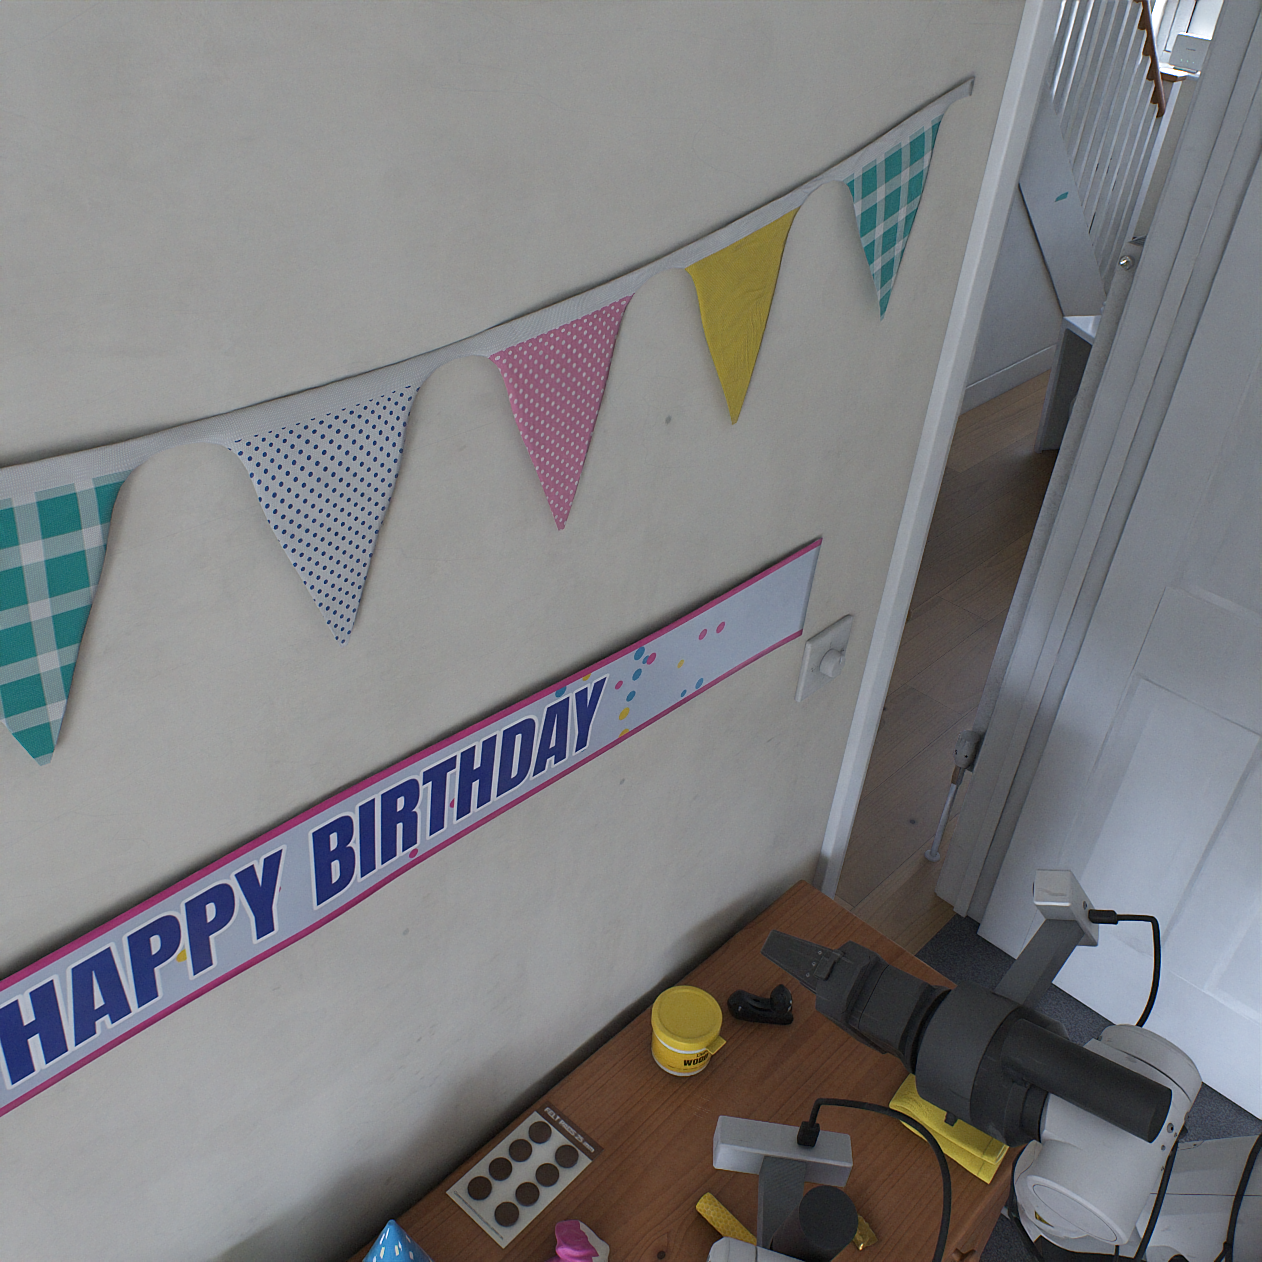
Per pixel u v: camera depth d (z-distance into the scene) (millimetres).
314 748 870
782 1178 809
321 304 705
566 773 1132
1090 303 5491
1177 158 1881
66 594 659
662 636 1132
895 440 1330
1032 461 4712
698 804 1378
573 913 1275
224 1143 1005
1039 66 1158
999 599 3882
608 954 1382
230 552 737
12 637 647
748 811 1491
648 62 809
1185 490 2024
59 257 584
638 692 1154
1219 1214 899
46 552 638
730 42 858
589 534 996
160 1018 875
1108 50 4581
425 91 692
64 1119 853
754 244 969
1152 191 6409
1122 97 4826
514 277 807
